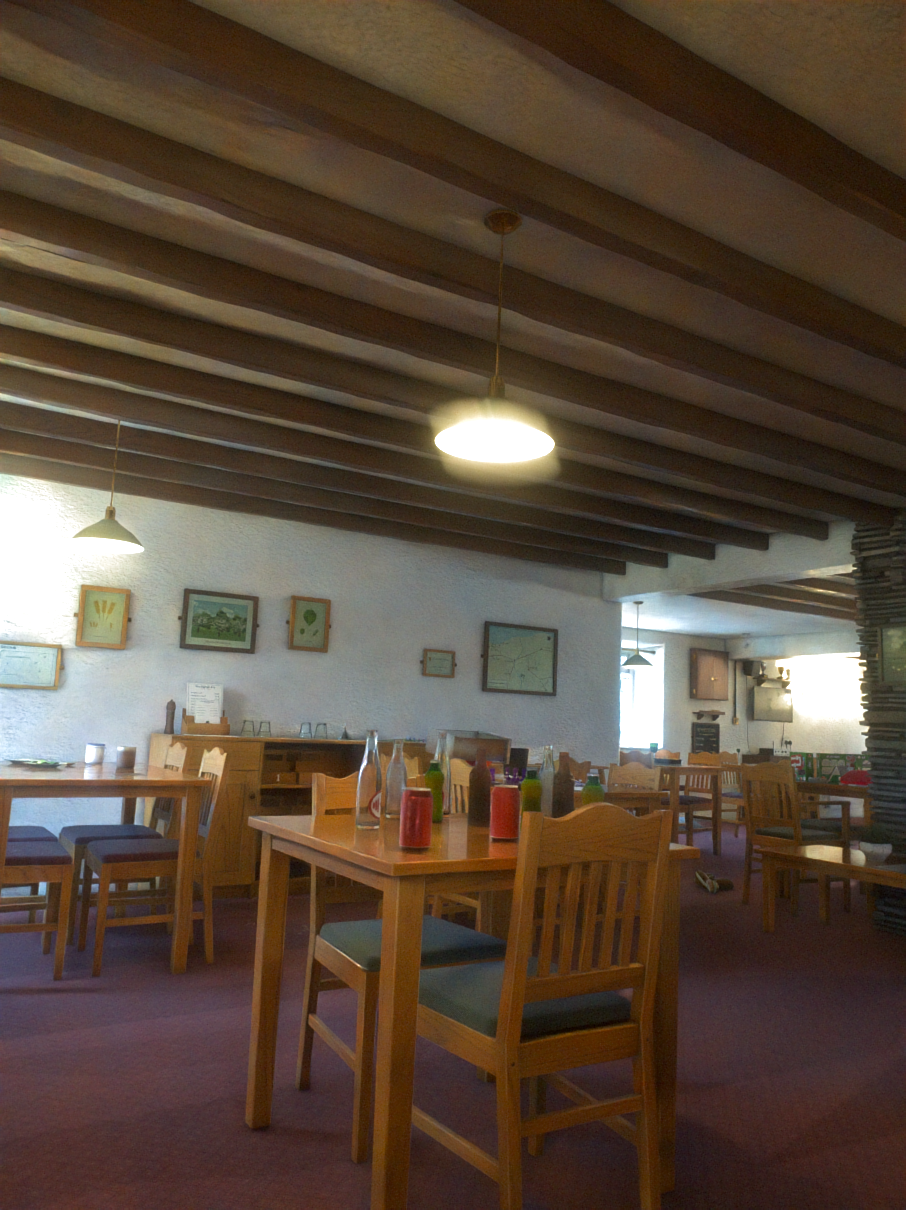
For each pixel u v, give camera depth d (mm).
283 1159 2049
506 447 2381
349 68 1825
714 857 7509
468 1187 1960
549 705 6753
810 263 2489
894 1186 2046
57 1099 2313
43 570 4982
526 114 1939
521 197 2060
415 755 5583
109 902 3807
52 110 1937
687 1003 3376
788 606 7903
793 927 4832
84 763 4311
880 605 5075
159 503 5355
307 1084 2444
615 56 1625
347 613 5939
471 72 1820
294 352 3190
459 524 5611
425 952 2191
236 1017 3004
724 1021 3181
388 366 3342
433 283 2477
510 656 6589
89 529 3775
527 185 2063
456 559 6432
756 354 3094
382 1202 1619
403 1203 1637
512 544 6374
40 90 1927
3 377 3476
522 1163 2079
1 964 3502
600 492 4960
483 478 4646
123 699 5144
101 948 3407
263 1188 1919
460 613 6408
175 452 4270
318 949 2420
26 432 4325
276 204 2199
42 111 1926
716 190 2181
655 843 1816
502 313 2875
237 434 3959
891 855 4836
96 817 5012
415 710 6143
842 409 3361
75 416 4046
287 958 3771
